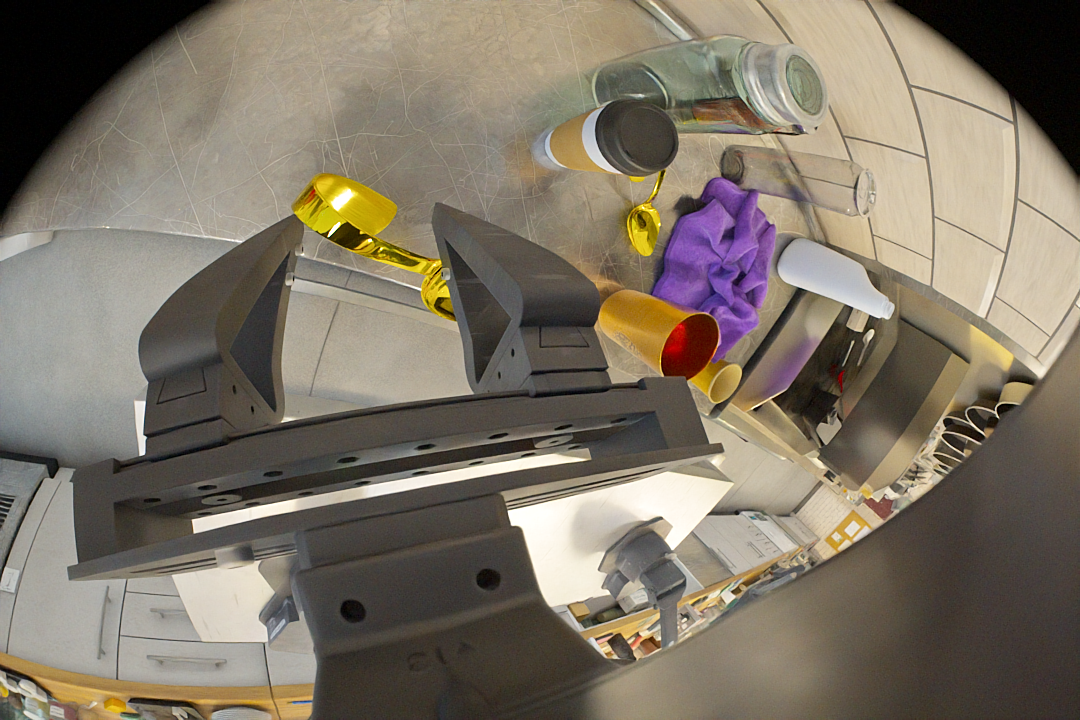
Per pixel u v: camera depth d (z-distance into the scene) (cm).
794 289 48.6
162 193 9.0
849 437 87.3
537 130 19.7
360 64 9.6
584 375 7.8
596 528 69.7
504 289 7.4
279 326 8.1
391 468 8.3
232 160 10.9
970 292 21.9
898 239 26.5
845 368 75.2
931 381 66.5
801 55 5.9
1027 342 16.7
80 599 36.4
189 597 32.1
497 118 17.8
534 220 26.3
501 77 14.7
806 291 49.0
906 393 73.1
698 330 32.8
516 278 6.9
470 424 6.7
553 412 7.4
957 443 88.9
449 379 130.4
